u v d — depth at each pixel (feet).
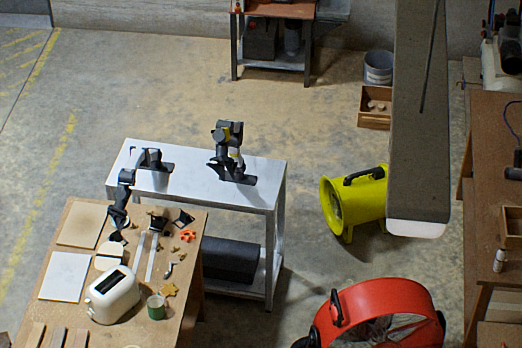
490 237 15.059
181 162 16.332
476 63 21.841
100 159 20.599
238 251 17.582
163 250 14.961
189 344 16.147
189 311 16.676
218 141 13.815
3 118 21.631
